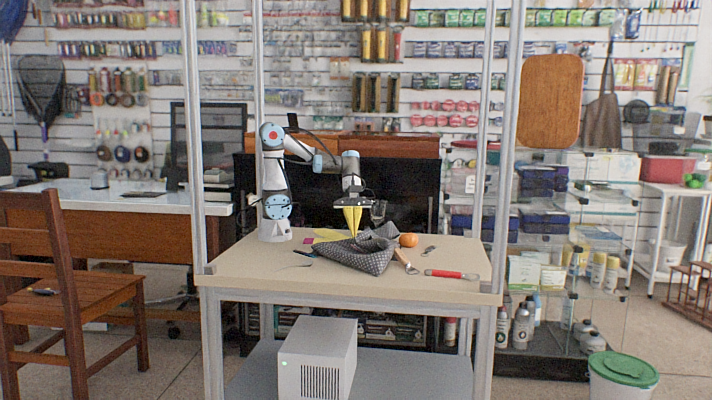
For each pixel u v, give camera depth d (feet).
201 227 4.679
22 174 13.746
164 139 13.063
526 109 7.119
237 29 12.274
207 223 7.276
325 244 5.312
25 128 13.461
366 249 5.313
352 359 5.725
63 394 6.773
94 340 8.295
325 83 12.286
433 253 5.556
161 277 11.273
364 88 11.907
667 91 11.336
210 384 5.068
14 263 5.880
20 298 6.301
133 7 12.437
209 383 5.042
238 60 12.423
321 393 5.245
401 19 11.547
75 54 12.747
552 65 6.854
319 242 5.376
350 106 12.231
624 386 7.173
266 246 5.726
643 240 12.188
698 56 11.258
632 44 11.308
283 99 12.436
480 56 11.541
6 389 6.279
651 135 11.283
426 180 6.940
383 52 11.522
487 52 5.774
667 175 10.651
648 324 9.225
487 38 5.723
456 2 11.565
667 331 8.950
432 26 11.591
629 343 8.475
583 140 11.371
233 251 5.518
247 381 5.779
